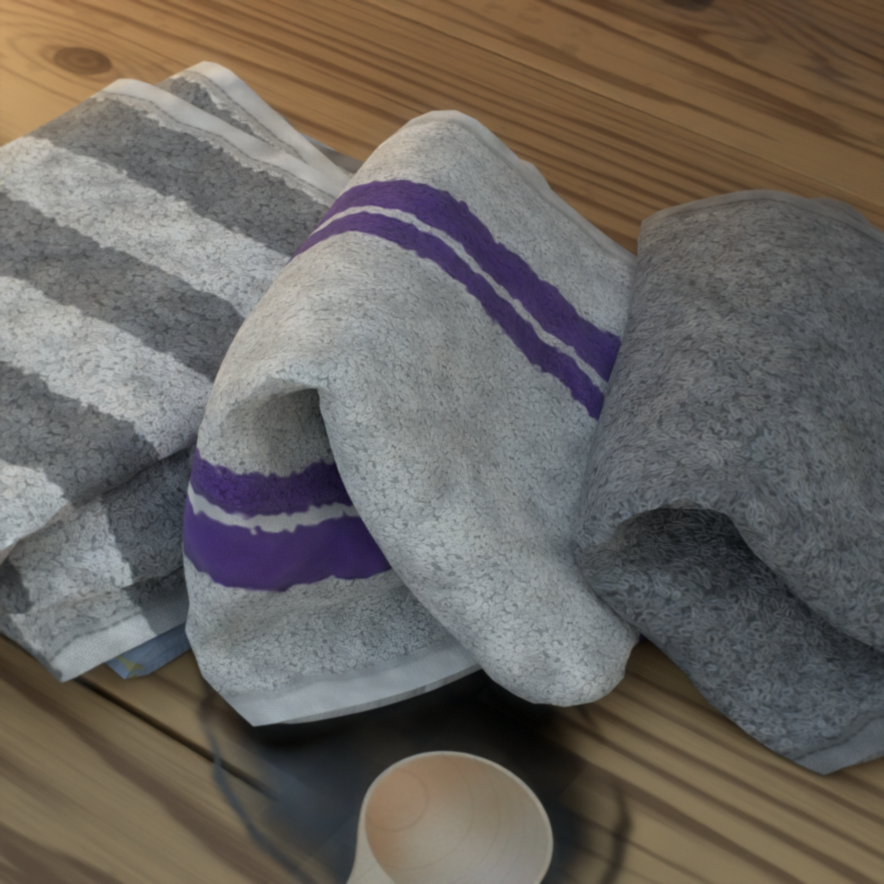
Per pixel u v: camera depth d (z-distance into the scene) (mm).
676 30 631
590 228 497
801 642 422
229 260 439
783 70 616
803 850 395
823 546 395
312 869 385
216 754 404
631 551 411
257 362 366
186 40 610
